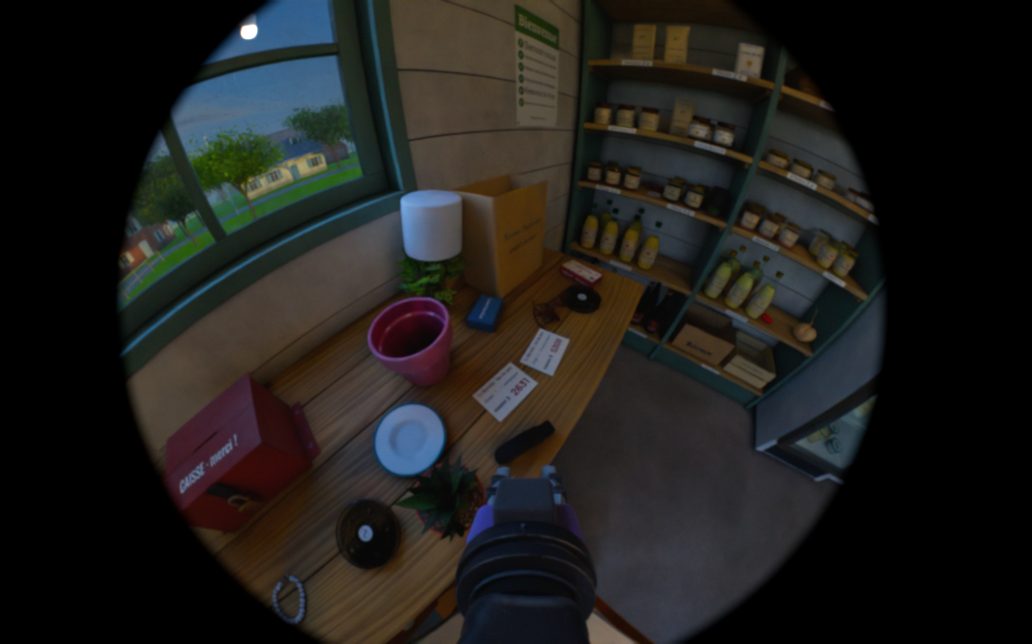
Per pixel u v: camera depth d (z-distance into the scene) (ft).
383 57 0.982
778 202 2.263
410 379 1.236
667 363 4.475
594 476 3.074
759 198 2.469
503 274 1.791
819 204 1.756
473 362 1.471
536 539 0.247
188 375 0.785
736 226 2.395
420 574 0.616
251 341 1.135
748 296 3.027
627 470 3.068
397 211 1.718
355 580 0.550
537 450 1.050
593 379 1.339
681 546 2.008
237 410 0.733
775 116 1.655
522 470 0.979
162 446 0.600
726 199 2.345
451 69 1.389
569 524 0.308
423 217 1.277
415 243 1.397
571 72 2.452
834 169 1.349
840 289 1.748
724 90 1.861
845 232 1.563
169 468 0.410
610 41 2.453
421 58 1.179
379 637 0.377
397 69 1.125
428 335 1.477
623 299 1.879
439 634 0.509
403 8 0.855
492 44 1.478
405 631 0.880
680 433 3.373
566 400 1.250
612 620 1.045
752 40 1.214
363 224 1.507
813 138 1.395
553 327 1.674
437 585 0.587
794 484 2.006
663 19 1.742
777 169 1.611
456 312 1.827
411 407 1.190
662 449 3.225
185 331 0.743
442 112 1.562
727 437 3.103
